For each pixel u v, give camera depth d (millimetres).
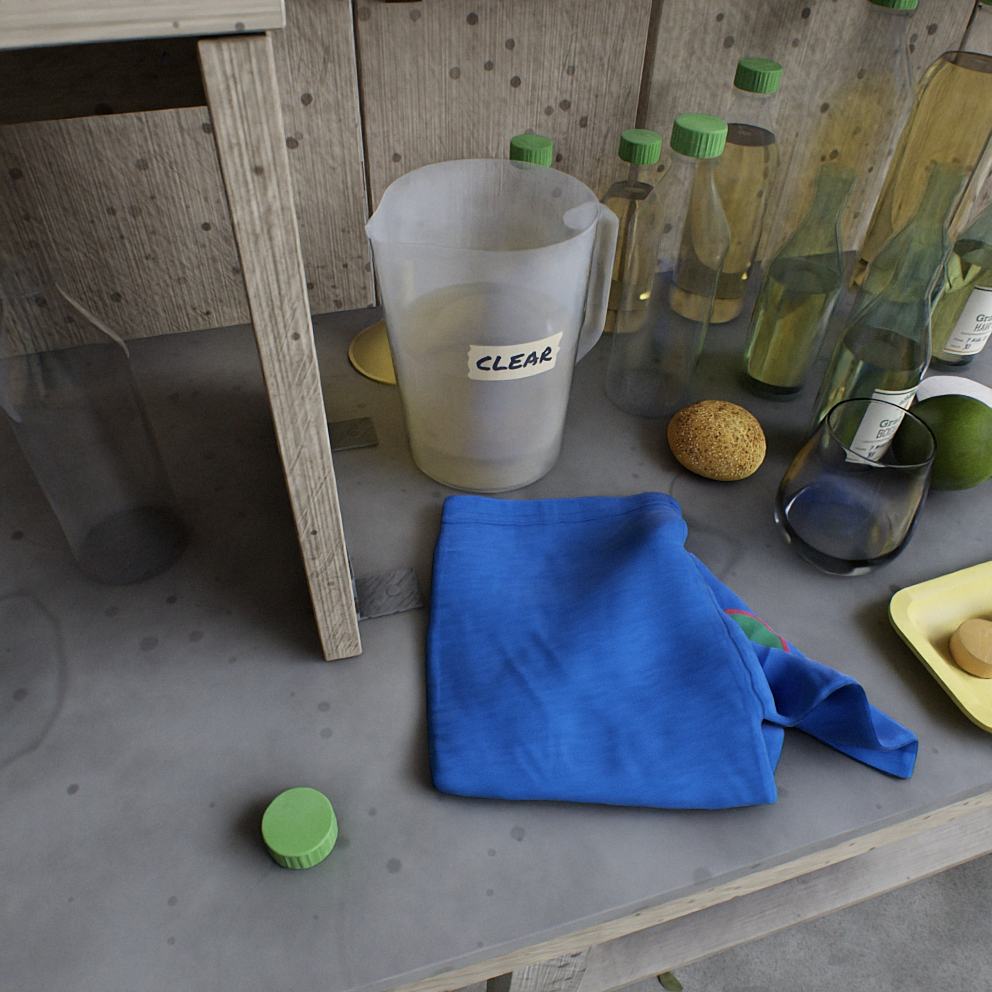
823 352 703
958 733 434
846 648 474
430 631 464
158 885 364
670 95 673
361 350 665
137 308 667
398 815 393
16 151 558
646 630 440
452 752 403
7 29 206
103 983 333
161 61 426
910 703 448
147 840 378
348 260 694
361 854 378
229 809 392
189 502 544
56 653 452
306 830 369
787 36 664
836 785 411
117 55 418
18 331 649
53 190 583
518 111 646
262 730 423
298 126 605
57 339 664
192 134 586
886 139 765
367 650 463
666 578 455
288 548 517
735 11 637
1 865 366
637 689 424
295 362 312
